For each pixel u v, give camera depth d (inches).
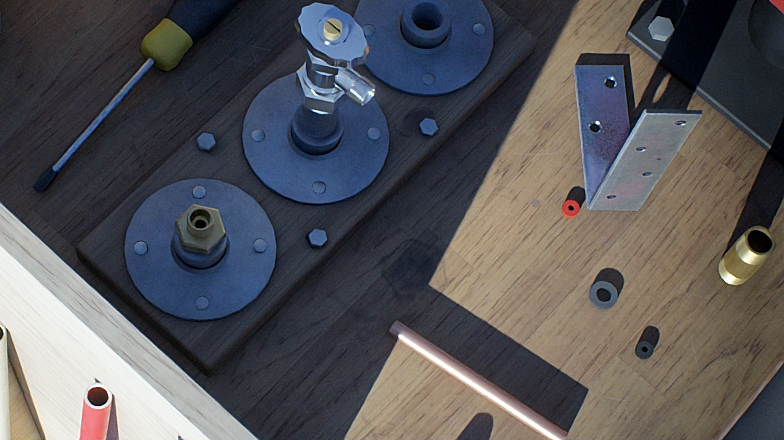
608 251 37.12
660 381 35.93
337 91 34.00
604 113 38.34
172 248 35.93
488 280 36.82
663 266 36.99
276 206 36.66
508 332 36.35
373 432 35.44
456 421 35.55
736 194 37.71
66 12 39.36
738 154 38.11
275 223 36.50
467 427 35.50
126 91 38.01
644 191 36.28
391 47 38.00
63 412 43.09
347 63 32.21
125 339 31.27
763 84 38.49
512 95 38.63
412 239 37.19
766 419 71.17
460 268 36.93
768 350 36.22
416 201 37.55
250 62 38.88
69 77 38.69
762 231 35.32
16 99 38.45
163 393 30.86
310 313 36.48
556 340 36.28
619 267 36.97
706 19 39.16
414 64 37.84
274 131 37.14
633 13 39.55
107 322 31.40
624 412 35.65
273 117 37.28
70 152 37.51
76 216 37.32
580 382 35.91
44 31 39.16
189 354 35.42
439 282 36.79
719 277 36.90
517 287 36.76
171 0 39.52
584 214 37.47
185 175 36.93
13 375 44.49
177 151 37.19
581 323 36.44
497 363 36.07
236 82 38.68
